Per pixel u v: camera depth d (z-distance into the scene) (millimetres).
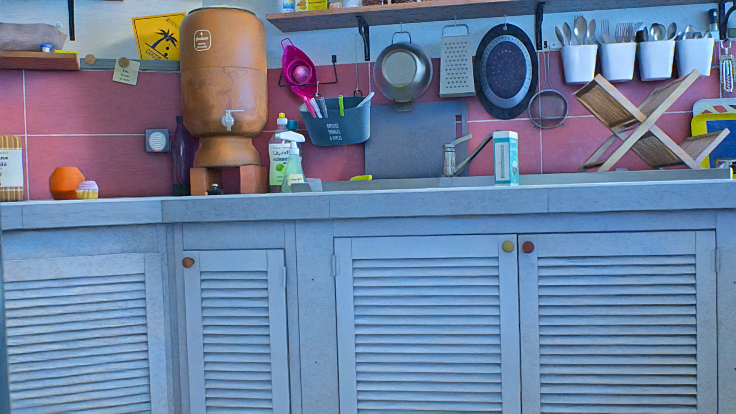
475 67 2355
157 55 2482
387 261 1814
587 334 1738
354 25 2415
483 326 1778
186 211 1831
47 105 2347
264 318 1878
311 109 2301
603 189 1649
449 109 2376
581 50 2195
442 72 2296
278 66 2497
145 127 2465
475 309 1777
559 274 1733
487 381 1773
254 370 1879
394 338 1815
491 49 2293
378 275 1812
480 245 1763
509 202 1687
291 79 2449
